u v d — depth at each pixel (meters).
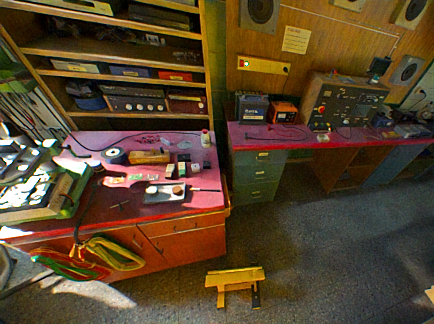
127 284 1.206
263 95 1.286
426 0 1.308
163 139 1.064
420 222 2.176
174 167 0.966
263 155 1.297
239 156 1.234
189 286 1.269
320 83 1.261
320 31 1.313
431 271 1.749
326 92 1.297
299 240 1.684
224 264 1.412
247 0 1.022
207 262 1.397
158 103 1.070
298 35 1.289
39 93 0.843
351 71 1.637
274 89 1.545
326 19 1.267
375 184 2.364
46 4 0.705
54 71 0.819
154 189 0.820
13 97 0.789
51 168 0.717
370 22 1.369
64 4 0.699
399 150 1.855
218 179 0.980
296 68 1.465
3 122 0.478
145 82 0.956
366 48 1.515
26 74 0.537
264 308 1.272
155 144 1.062
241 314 1.222
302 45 1.347
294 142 1.295
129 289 1.190
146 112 1.095
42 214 0.630
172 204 0.824
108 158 0.871
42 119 0.923
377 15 1.347
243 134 1.232
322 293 1.415
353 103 1.455
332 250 1.684
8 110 0.817
